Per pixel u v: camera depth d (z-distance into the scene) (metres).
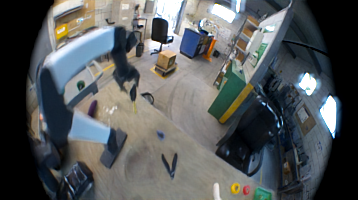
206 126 1.667
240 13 3.712
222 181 0.423
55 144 0.131
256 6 1.965
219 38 5.499
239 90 1.317
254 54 1.131
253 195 0.370
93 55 0.135
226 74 2.185
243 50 1.705
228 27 4.724
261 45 1.010
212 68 3.369
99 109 0.449
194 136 1.479
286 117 1.966
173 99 1.815
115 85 0.597
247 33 1.481
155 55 2.687
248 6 2.517
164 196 0.321
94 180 0.235
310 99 1.031
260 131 0.846
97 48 0.139
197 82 2.420
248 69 1.367
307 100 1.200
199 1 4.487
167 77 2.169
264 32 0.983
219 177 0.436
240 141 1.029
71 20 0.563
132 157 0.384
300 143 1.058
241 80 1.224
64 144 0.189
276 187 1.057
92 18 1.075
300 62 1.680
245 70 1.531
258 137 0.859
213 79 2.830
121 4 1.242
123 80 0.323
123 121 0.473
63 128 0.071
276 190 1.000
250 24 1.358
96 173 0.260
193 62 3.126
